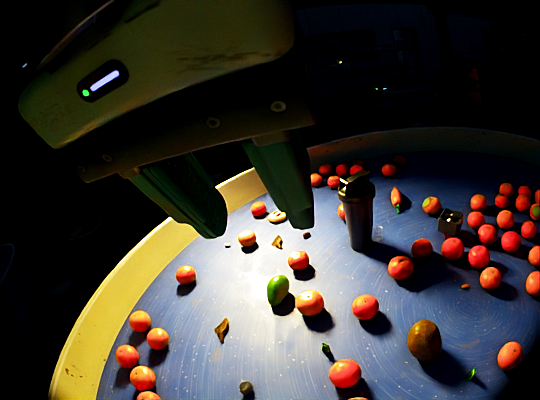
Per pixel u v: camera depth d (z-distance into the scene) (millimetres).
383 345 478
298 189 110
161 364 545
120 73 52
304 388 439
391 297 586
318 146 1336
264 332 596
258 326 617
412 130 1267
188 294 773
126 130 70
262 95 61
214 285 789
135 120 67
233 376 496
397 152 1318
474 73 1233
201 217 135
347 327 551
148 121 67
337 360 481
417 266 643
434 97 2170
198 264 902
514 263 500
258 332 600
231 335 606
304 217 130
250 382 476
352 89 3183
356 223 715
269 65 56
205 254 947
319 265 763
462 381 326
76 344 499
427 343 383
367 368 442
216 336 610
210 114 66
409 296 569
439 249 666
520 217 626
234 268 842
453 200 839
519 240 507
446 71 1606
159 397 434
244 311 671
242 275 804
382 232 813
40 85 51
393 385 387
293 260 743
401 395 361
